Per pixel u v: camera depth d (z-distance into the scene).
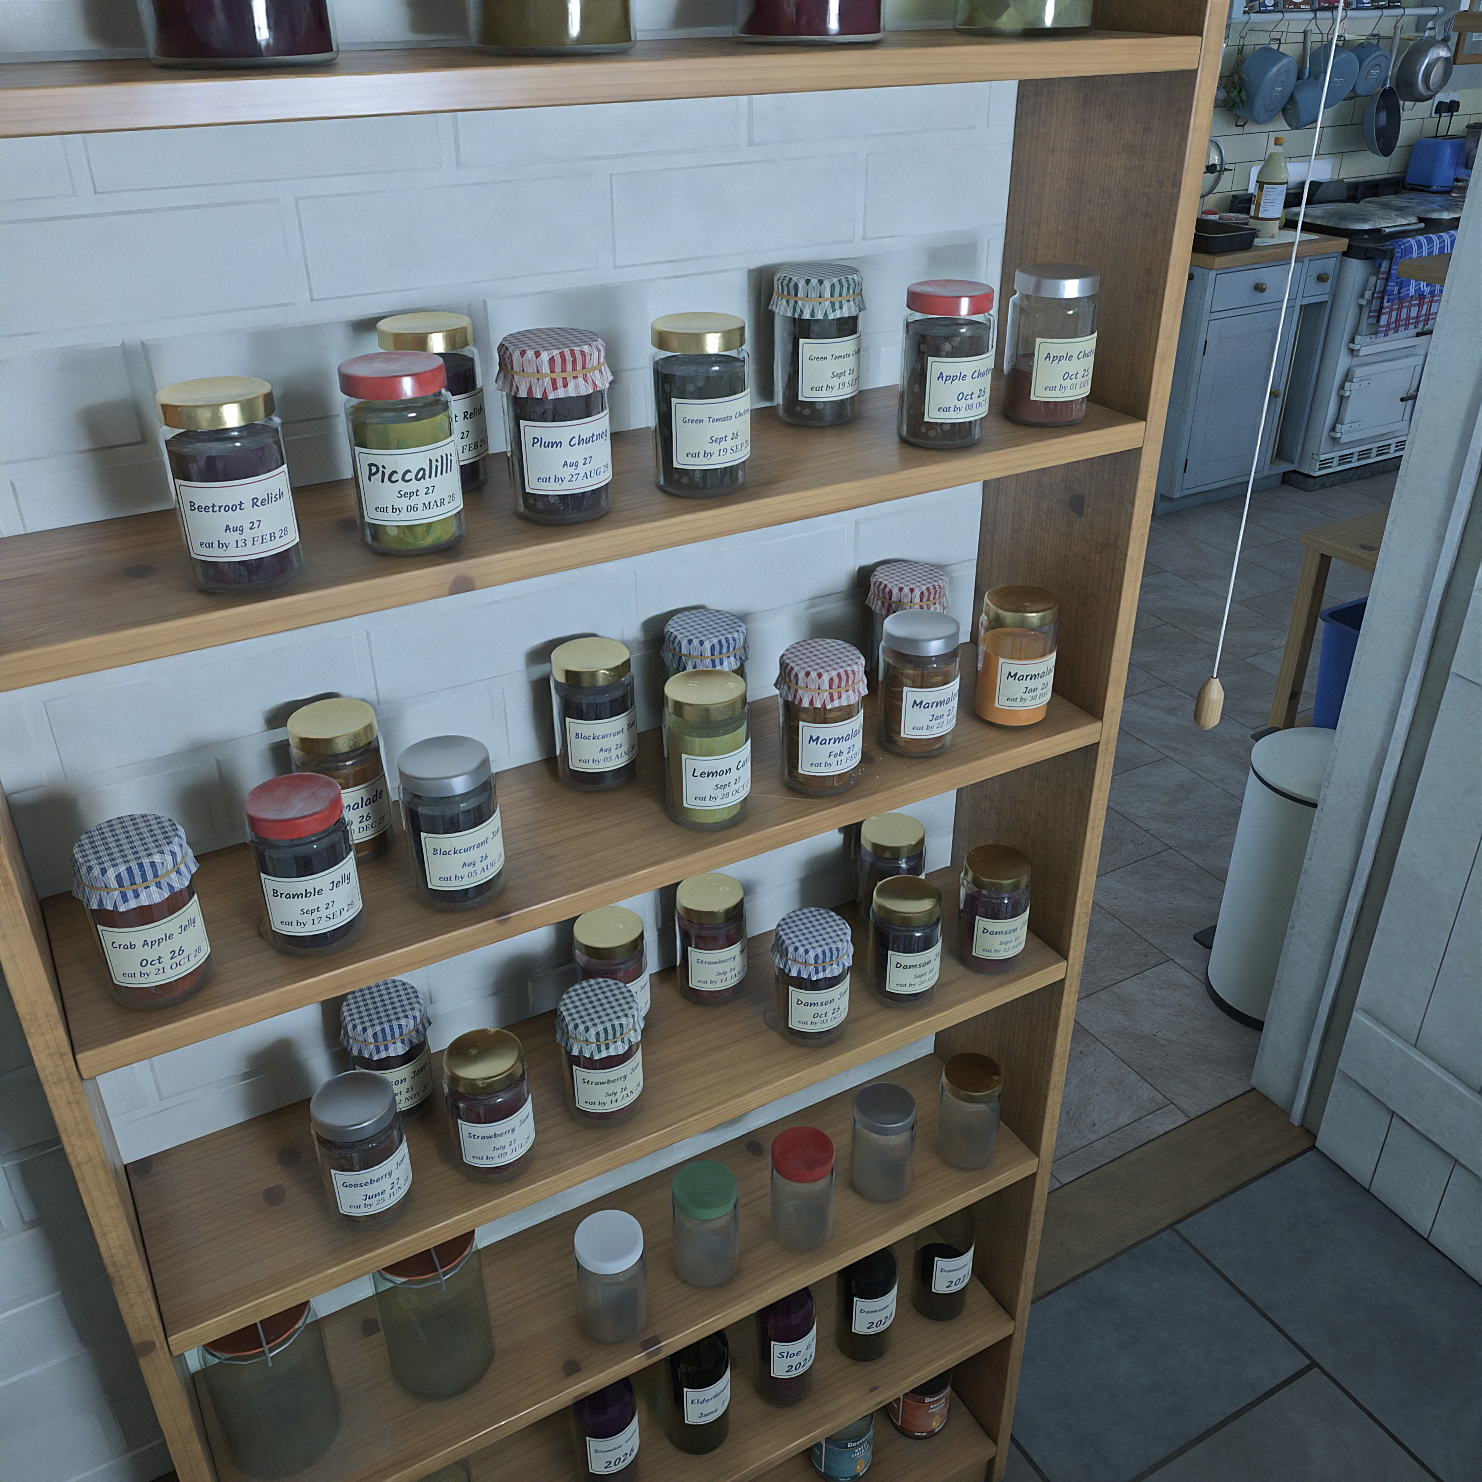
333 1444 1.242
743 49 0.865
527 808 1.132
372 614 1.065
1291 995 2.349
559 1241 1.437
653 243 1.047
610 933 1.254
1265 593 4.403
